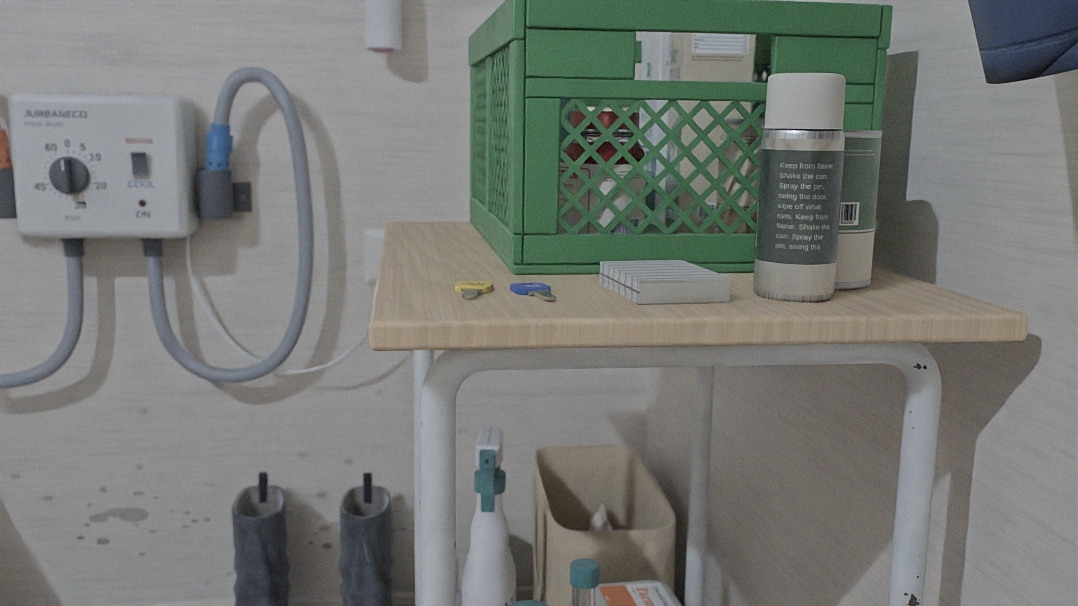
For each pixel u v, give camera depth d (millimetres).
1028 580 639
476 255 826
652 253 734
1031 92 632
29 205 1361
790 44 721
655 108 1006
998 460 670
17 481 1531
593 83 705
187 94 1461
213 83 1463
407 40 1487
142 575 1584
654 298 611
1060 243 605
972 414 701
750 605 1159
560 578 1272
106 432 1535
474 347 561
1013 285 652
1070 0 412
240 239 1509
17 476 1530
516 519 1649
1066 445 601
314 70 1478
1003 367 664
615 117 749
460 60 1503
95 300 1497
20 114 1338
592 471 1586
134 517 1565
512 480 1636
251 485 1580
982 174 686
